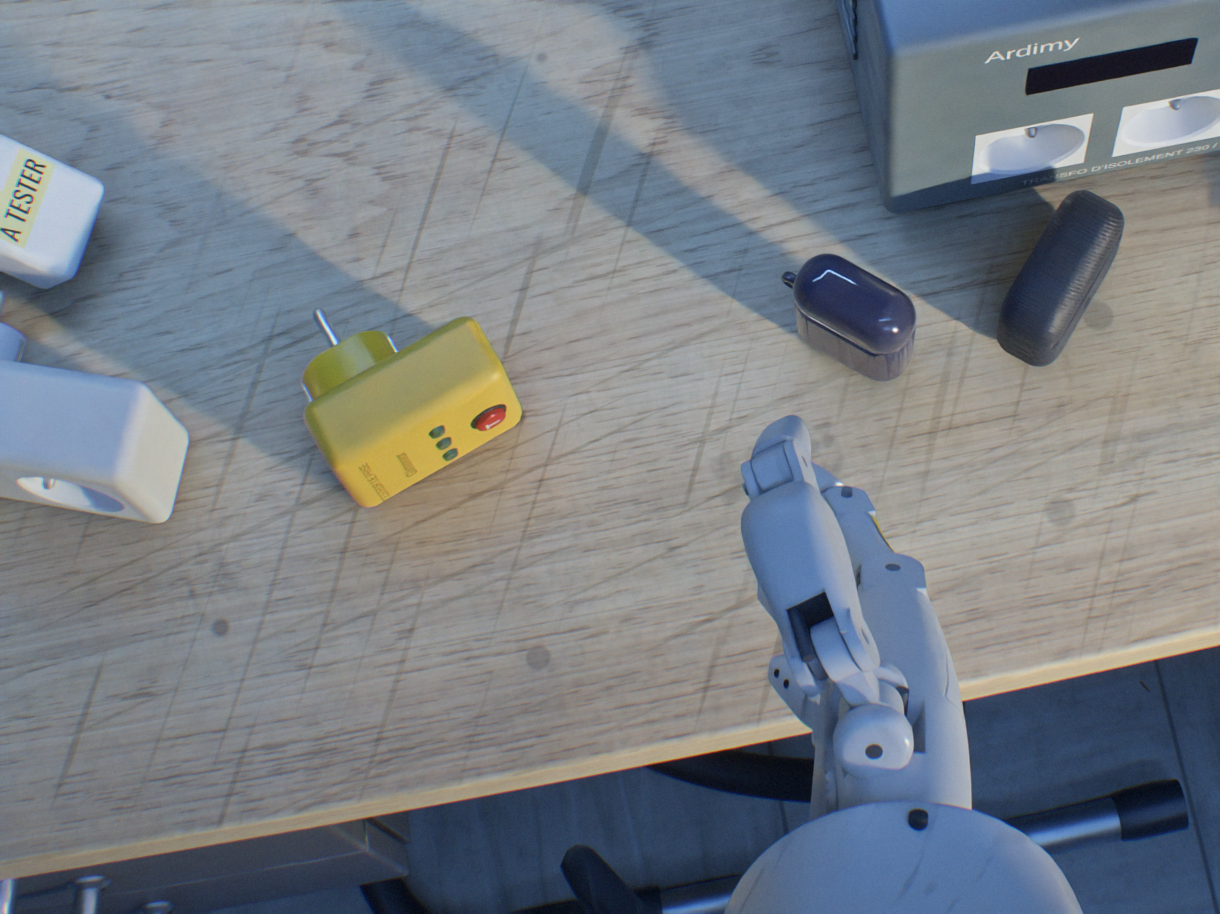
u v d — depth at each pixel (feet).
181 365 2.886
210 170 2.989
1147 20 2.527
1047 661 2.725
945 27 2.497
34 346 2.899
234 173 2.987
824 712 1.765
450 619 2.756
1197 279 2.906
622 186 2.969
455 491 2.817
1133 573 2.763
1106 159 2.868
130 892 3.568
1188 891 5.456
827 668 1.658
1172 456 2.818
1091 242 2.757
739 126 2.998
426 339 2.694
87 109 3.027
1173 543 2.776
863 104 2.890
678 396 2.860
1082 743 5.601
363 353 2.731
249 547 2.794
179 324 2.907
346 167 2.987
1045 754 5.592
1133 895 5.455
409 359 2.682
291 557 2.788
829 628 1.664
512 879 5.496
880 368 2.781
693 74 3.028
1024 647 2.731
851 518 2.003
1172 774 5.566
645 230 2.945
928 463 2.821
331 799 2.674
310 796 2.675
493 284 2.921
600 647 2.740
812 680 1.659
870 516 2.013
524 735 2.701
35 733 2.706
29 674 2.735
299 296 2.919
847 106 3.007
